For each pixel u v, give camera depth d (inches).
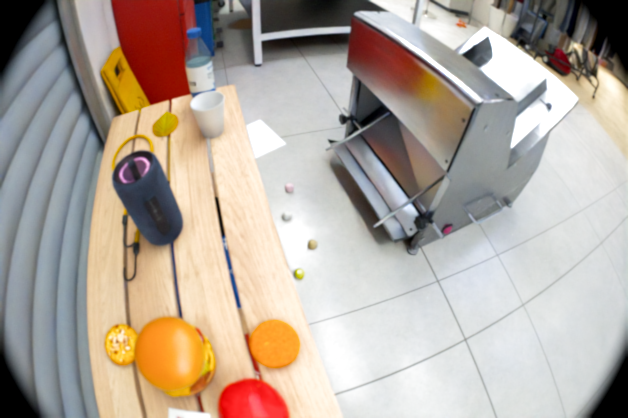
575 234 43.58
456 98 22.95
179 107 29.24
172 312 17.07
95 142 28.82
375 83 33.60
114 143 26.00
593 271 38.68
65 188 20.96
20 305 11.48
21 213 13.90
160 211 17.20
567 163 56.13
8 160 12.27
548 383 28.28
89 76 24.78
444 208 33.50
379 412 28.52
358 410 28.71
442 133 26.25
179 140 26.10
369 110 46.60
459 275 38.85
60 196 19.92
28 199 14.99
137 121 28.56
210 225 20.94
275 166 49.03
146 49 35.37
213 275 18.76
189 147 25.54
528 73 34.06
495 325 34.36
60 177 20.35
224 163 24.46
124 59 32.06
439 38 91.63
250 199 22.40
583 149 61.40
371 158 44.77
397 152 42.76
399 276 38.69
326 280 38.10
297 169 48.81
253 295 18.16
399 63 28.20
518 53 35.49
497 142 27.18
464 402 28.55
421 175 39.86
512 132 26.99
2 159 11.47
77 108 23.98
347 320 35.13
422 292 37.39
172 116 28.06
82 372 16.41
